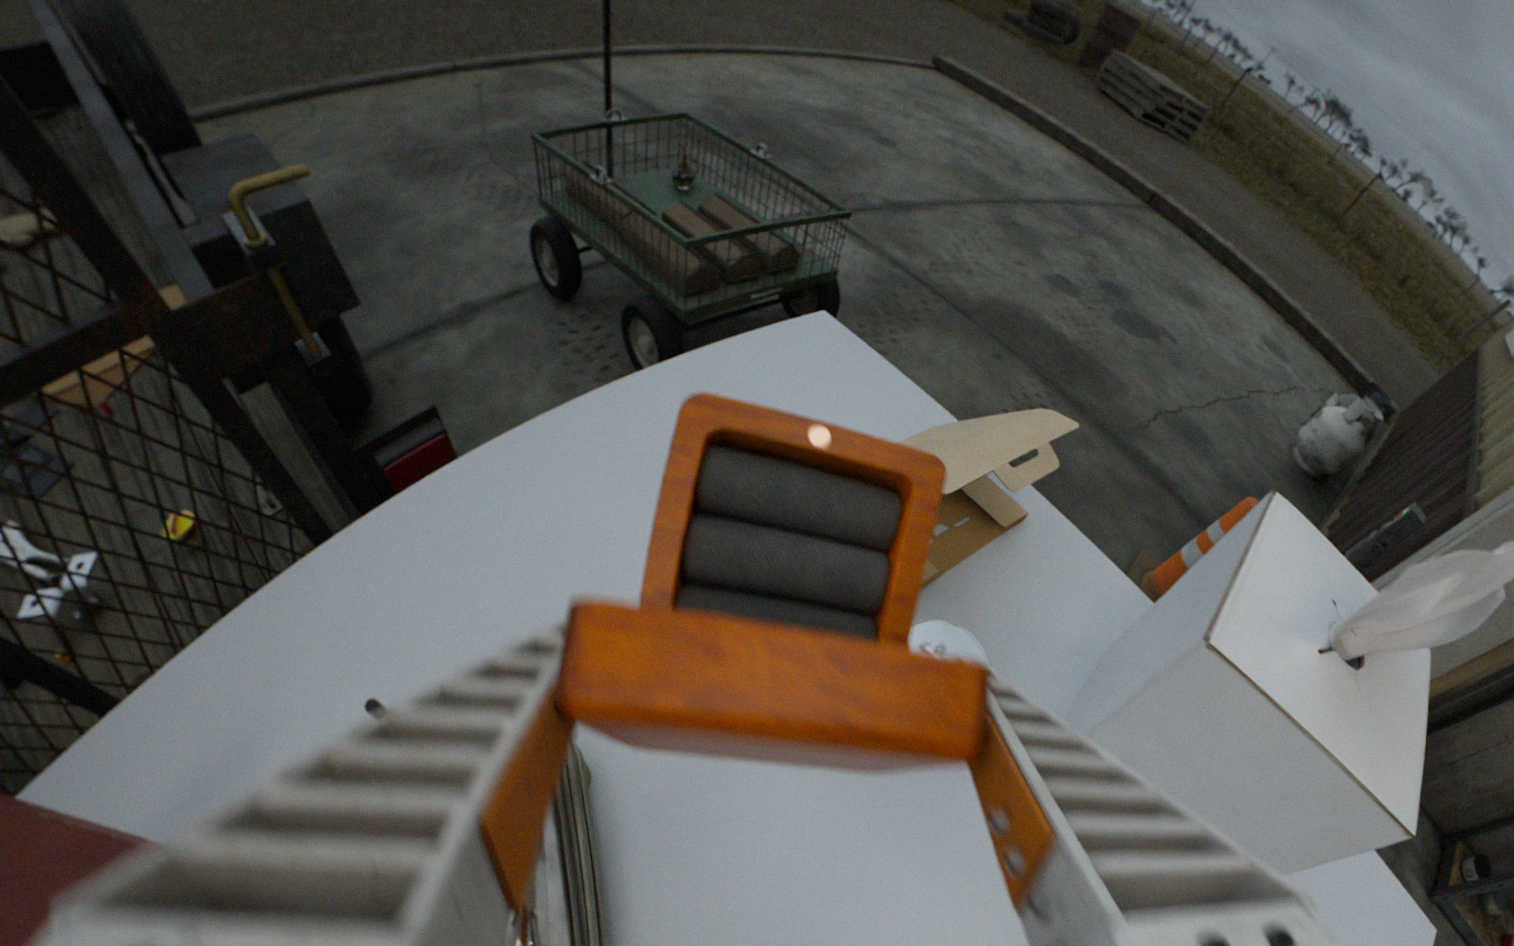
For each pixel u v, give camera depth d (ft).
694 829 1.254
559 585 1.214
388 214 2.738
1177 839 0.284
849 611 0.465
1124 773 0.310
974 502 1.919
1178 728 1.202
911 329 5.548
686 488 0.329
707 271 3.260
